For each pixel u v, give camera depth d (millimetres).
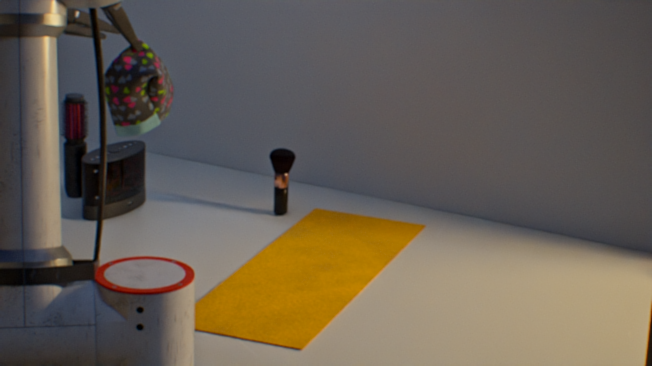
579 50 2618
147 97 2384
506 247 2649
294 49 2884
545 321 2345
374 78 2819
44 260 1762
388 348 2230
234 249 2594
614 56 2591
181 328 1803
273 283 2446
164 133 3076
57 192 1795
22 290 1753
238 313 2325
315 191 2903
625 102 2603
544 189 2715
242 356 2186
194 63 2999
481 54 2706
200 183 2925
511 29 2667
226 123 2999
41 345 1762
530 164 2716
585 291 2468
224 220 2731
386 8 2771
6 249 1763
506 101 2706
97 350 1778
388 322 2320
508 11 2661
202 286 2431
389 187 2863
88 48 3112
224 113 2996
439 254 2605
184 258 2546
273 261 2538
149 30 3029
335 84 2861
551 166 2698
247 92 2958
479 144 2753
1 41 1751
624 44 2577
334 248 2606
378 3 2776
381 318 2334
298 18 2863
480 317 2351
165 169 3001
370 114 2843
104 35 2586
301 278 2470
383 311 2360
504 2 2660
